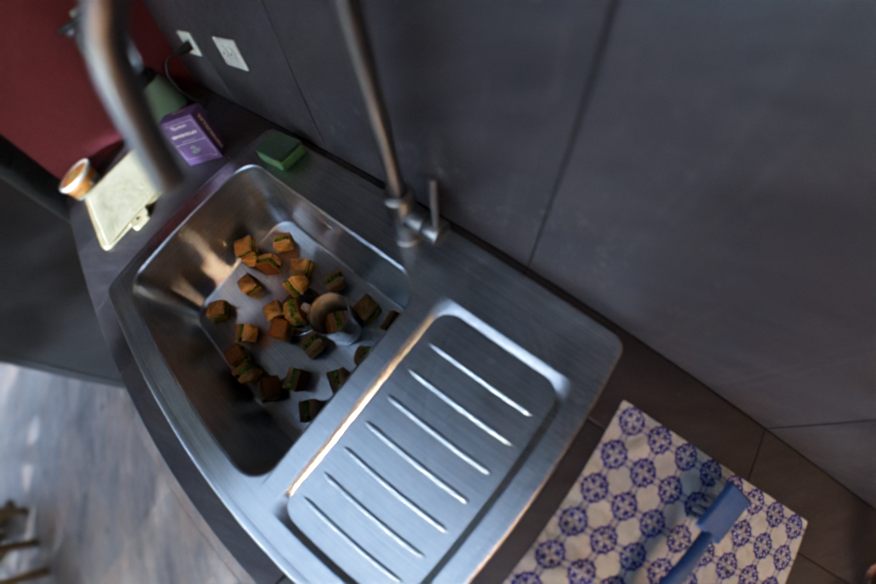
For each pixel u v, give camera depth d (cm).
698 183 19.2
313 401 52.4
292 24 31.5
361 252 53.5
